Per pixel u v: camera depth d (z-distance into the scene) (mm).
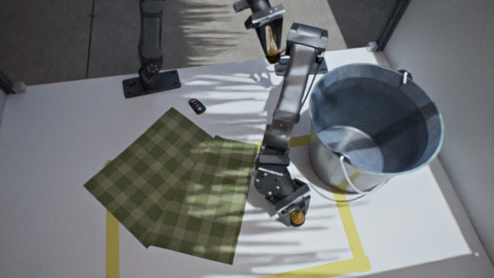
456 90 896
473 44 821
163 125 1028
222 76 1133
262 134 1025
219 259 839
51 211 884
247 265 835
